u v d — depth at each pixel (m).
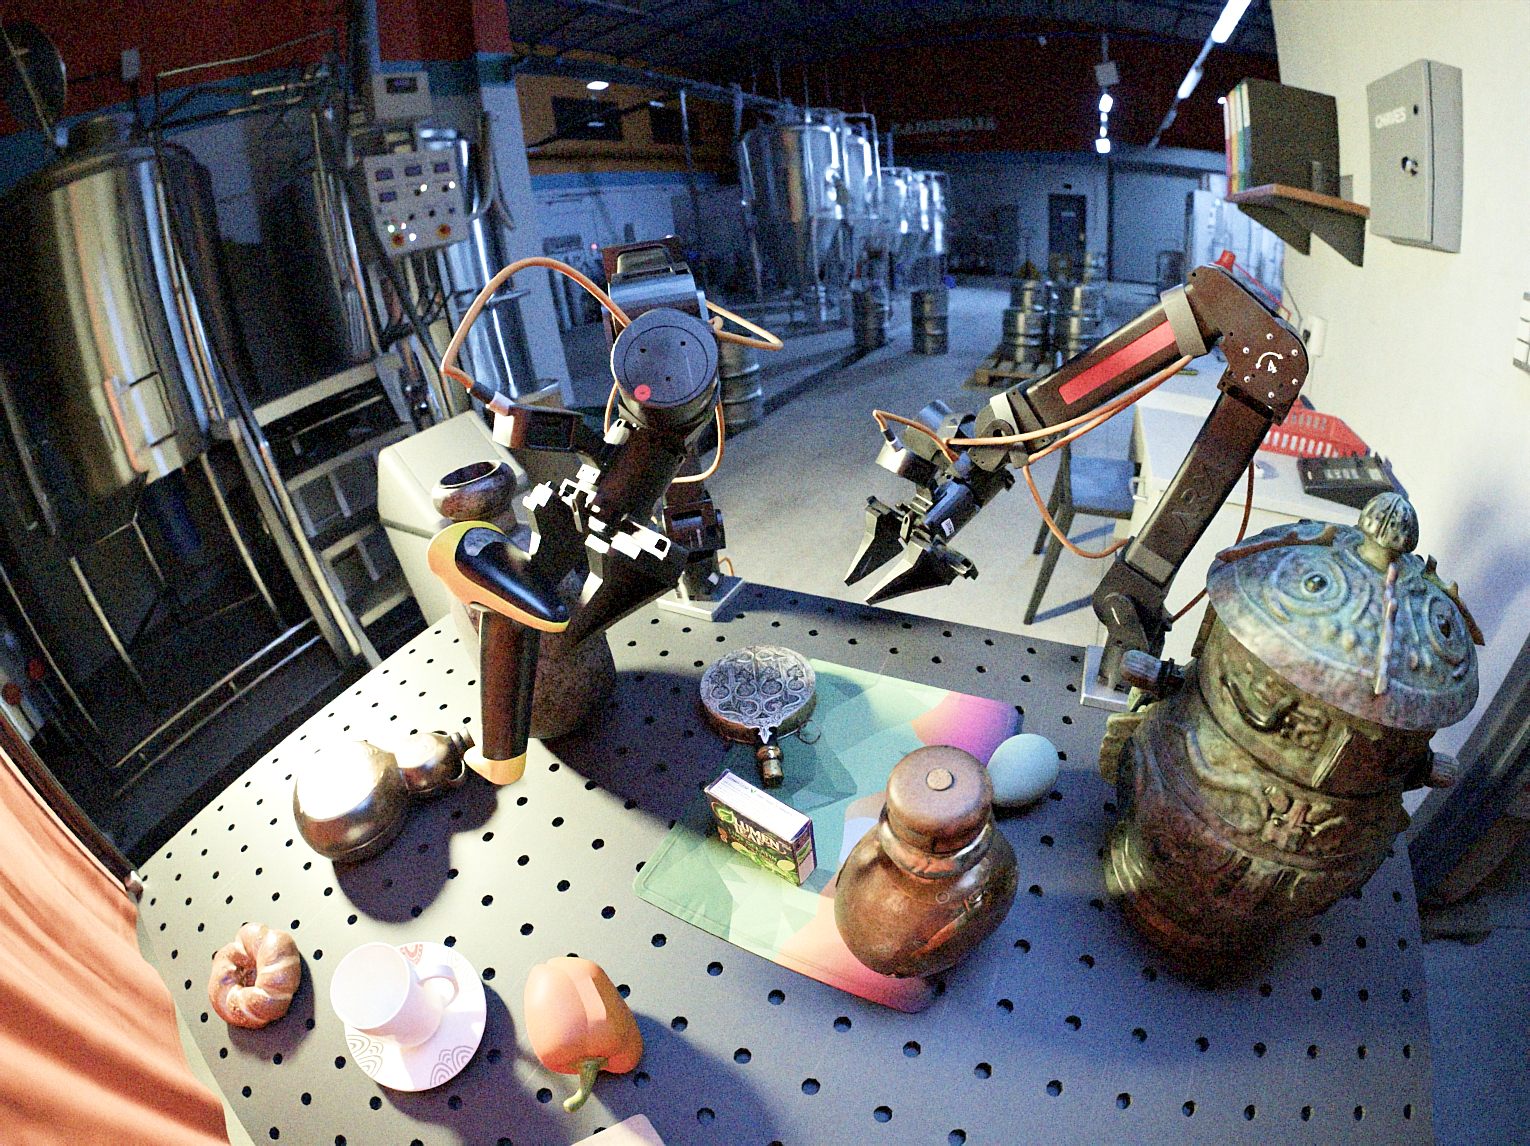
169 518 1.842
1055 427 0.459
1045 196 11.819
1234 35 6.665
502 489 0.489
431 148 2.157
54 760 1.438
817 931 0.398
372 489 2.027
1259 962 0.291
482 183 2.552
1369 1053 0.183
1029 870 0.417
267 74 2.110
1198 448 0.400
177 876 0.415
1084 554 0.519
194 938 0.353
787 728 0.572
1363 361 0.963
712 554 0.765
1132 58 8.856
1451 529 0.597
